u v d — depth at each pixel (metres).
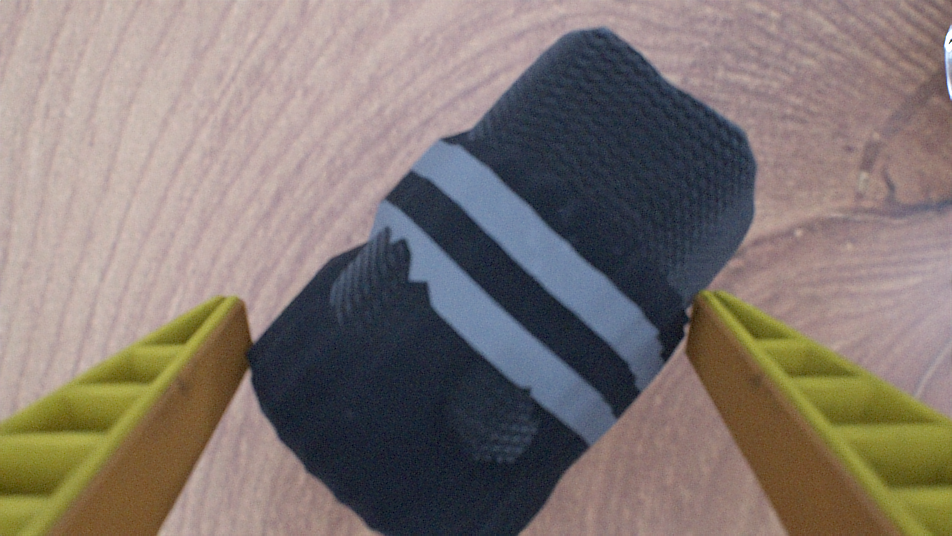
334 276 0.101
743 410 0.086
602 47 0.096
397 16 0.150
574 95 0.094
